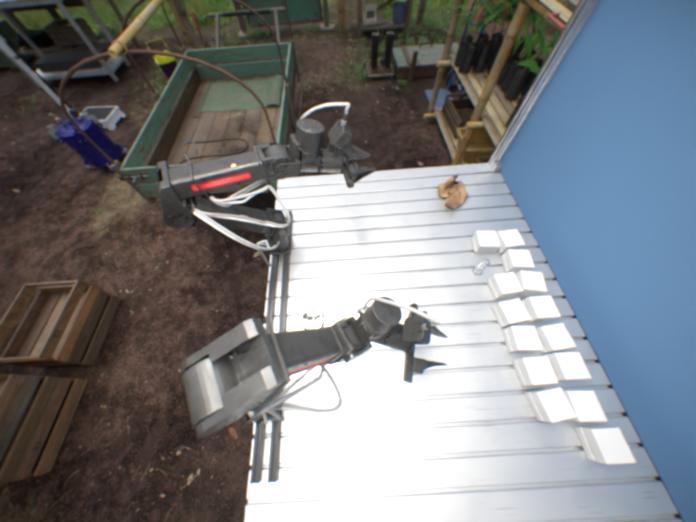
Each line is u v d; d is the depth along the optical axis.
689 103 0.455
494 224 0.880
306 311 0.741
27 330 1.501
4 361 1.344
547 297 0.693
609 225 0.606
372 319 0.472
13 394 1.186
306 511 0.539
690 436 0.485
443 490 0.554
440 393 0.635
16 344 1.447
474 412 0.612
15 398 1.192
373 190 0.985
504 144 0.927
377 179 1.014
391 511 0.533
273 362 0.290
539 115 0.790
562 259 0.743
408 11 3.459
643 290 0.546
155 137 1.631
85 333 1.525
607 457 0.521
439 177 1.003
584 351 0.667
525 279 0.721
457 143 2.279
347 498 0.549
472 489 0.552
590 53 0.622
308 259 0.846
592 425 0.588
